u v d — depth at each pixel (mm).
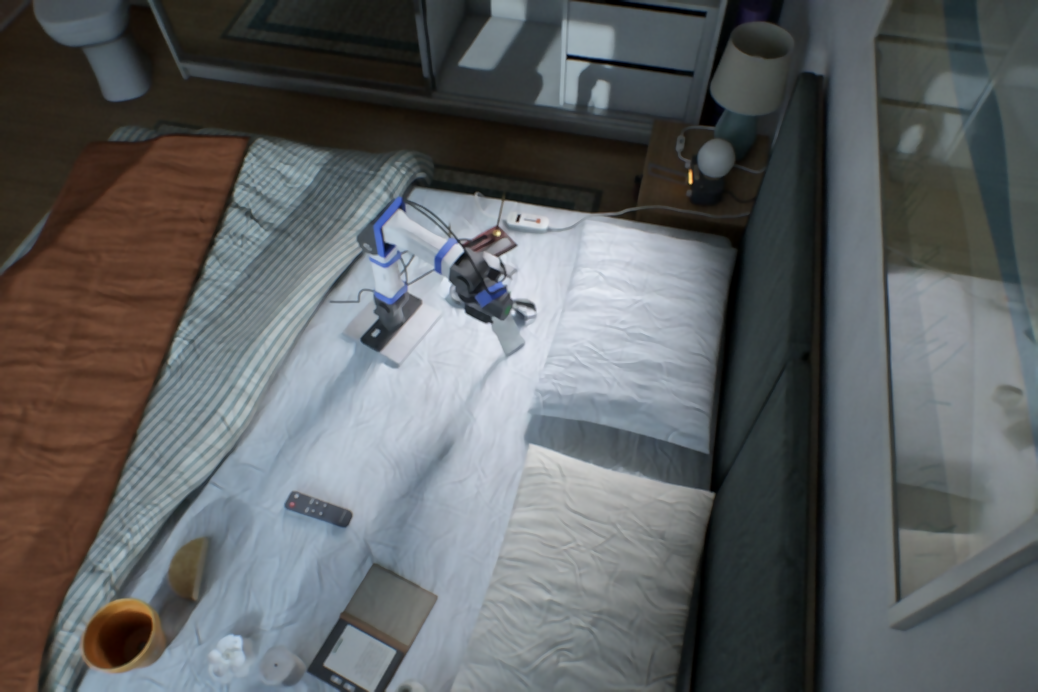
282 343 1943
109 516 1698
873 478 1032
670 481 1818
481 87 3351
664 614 1540
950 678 729
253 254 2128
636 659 1485
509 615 1530
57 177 3170
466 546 1731
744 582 1339
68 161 3222
